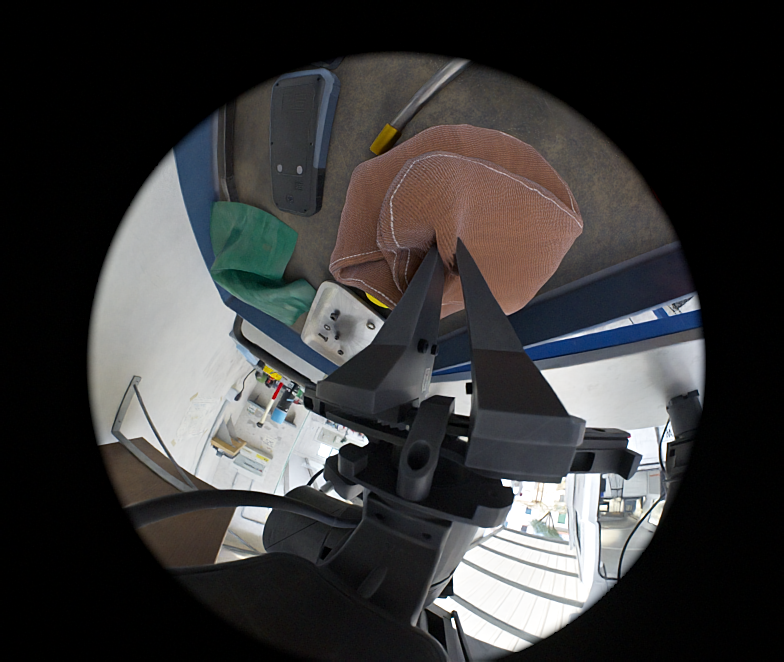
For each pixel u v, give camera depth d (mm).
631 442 415
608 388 110
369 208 83
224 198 90
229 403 655
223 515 136
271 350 500
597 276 69
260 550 607
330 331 302
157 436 101
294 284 198
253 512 734
